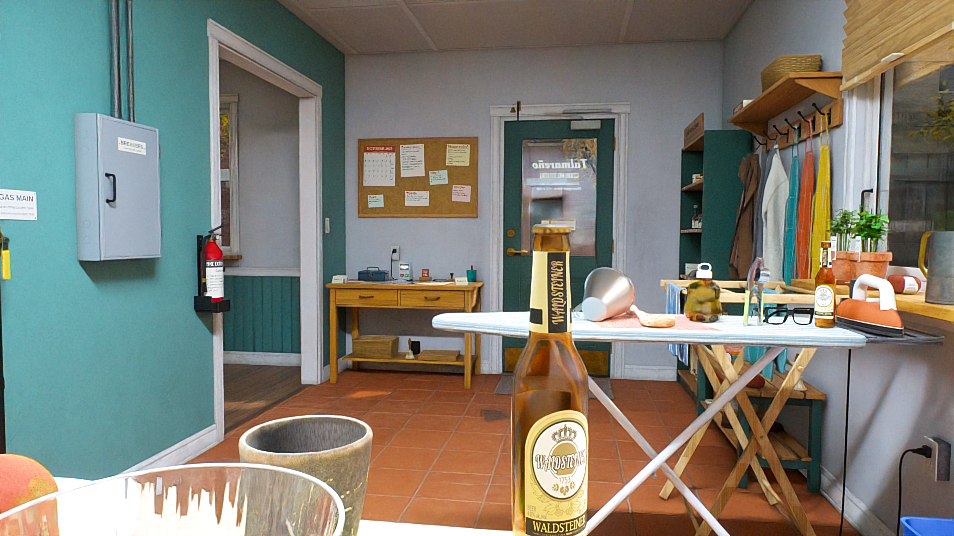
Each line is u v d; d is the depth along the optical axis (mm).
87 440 2462
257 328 5387
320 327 4705
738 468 2085
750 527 2417
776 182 3188
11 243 2117
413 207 5125
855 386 2467
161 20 2869
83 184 2378
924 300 1686
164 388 2926
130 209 2531
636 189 4861
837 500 2585
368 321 5244
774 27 3528
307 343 4685
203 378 3236
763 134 3626
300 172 4627
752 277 1669
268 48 3875
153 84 2820
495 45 4891
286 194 5298
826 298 1629
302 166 4622
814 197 2782
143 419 2784
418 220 5136
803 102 3067
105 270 2545
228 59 3612
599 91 4867
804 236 2874
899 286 1905
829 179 2652
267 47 3863
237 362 5423
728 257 3944
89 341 2466
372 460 3116
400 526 475
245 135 5327
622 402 4236
